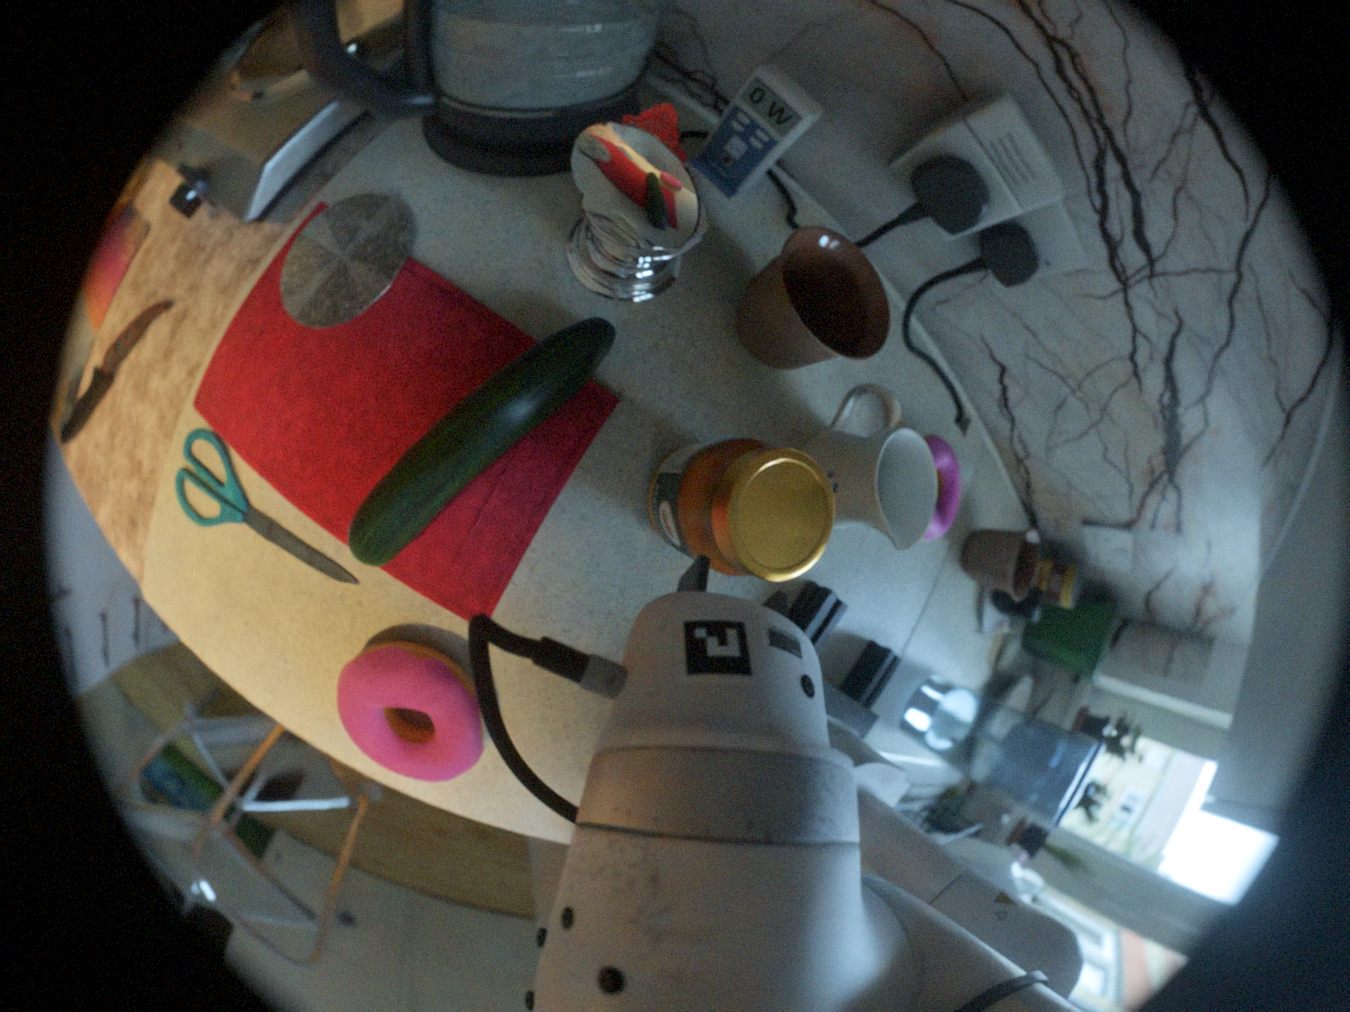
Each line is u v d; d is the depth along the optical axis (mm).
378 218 141
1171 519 248
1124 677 427
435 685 166
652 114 89
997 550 359
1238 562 166
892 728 397
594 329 190
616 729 84
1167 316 125
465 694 180
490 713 90
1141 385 189
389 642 172
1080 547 445
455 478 167
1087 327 198
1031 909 74
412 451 152
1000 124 98
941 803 535
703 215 186
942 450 314
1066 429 306
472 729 176
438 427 157
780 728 88
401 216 148
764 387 273
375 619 177
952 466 325
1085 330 202
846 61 132
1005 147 109
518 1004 547
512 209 185
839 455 243
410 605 187
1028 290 217
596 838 60
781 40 134
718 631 106
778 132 174
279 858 447
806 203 275
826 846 57
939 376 357
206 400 102
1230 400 107
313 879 503
